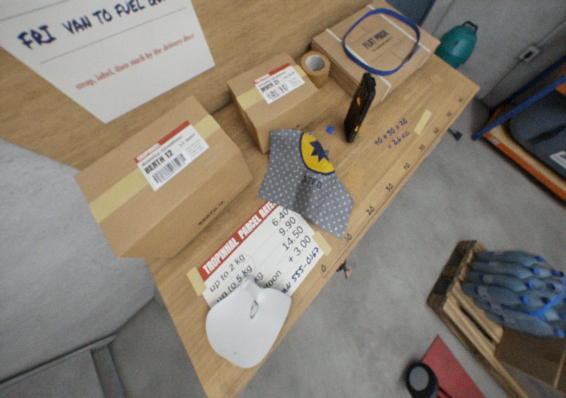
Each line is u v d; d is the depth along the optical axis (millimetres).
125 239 281
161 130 353
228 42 443
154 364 1023
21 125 292
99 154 399
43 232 430
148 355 1035
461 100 619
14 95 269
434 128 570
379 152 528
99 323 877
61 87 296
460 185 1526
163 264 397
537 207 1492
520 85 1620
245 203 454
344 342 1104
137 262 778
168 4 324
